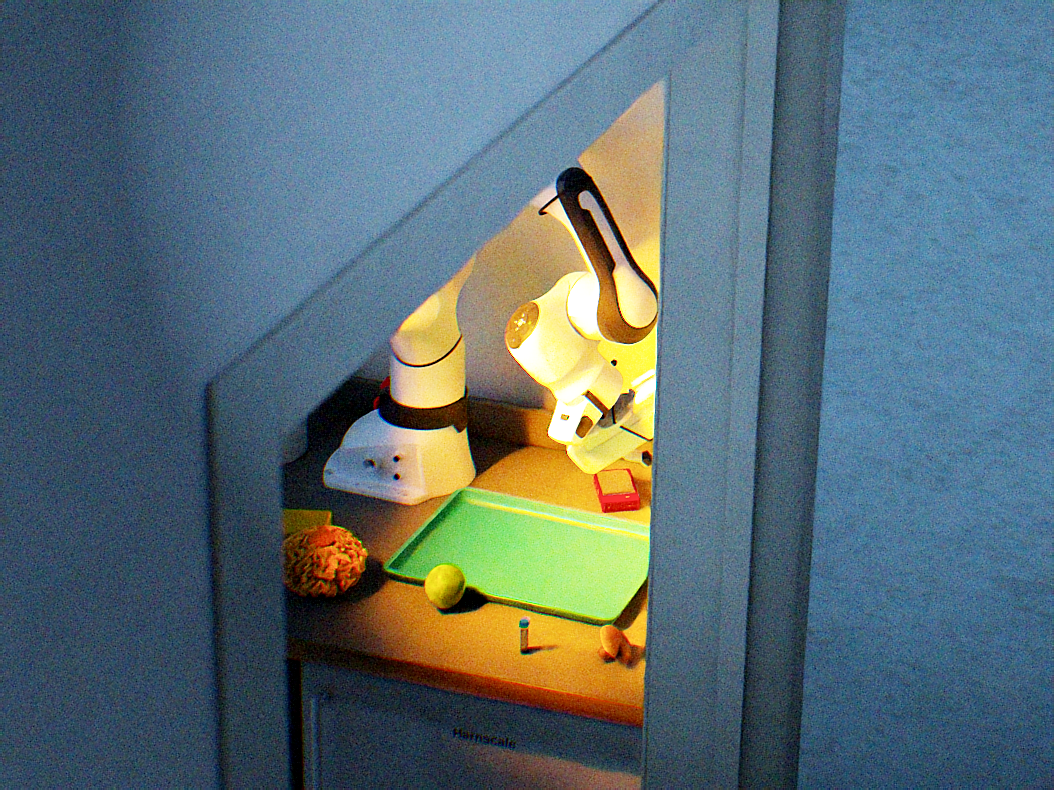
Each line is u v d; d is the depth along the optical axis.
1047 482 2.183
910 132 2.092
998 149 2.081
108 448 0.904
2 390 0.823
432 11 1.173
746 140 2.181
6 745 0.858
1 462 0.828
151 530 0.949
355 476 3.266
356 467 3.260
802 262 2.223
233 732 1.038
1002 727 2.282
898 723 2.304
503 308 3.407
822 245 2.145
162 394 0.942
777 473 2.306
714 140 2.202
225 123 0.965
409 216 1.171
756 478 2.310
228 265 0.985
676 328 2.278
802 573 2.266
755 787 2.437
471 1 1.225
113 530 0.917
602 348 3.391
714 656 2.395
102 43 0.858
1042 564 2.213
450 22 1.199
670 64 1.597
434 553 3.102
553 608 2.965
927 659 2.272
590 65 1.424
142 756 0.968
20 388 0.834
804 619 2.283
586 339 3.111
